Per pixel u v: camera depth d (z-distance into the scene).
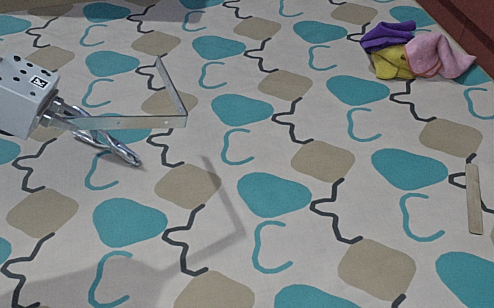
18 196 0.924
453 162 0.942
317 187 0.912
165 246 0.836
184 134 1.023
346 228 0.847
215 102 1.090
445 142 0.979
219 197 0.904
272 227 0.854
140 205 0.898
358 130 1.012
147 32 1.293
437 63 1.130
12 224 0.880
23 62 0.747
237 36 1.266
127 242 0.844
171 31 1.293
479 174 0.919
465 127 1.006
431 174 0.924
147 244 0.840
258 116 1.053
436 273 0.783
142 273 0.802
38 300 0.776
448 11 1.392
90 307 0.765
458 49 1.190
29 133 0.730
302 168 0.946
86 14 1.365
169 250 0.830
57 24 1.335
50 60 1.221
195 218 0.874
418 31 1.249
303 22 1.299
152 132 1.031
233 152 0.982
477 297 0.753
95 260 0.822
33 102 0.700
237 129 1.027
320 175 0.932
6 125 0.721
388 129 1.011
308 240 0.833
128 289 0.783
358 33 1.254
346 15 1.314
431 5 1.460
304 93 1.100
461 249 0.811
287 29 1.279
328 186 0.913
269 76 1.147
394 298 0.756
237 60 1.194
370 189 0.904
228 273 0.796
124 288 0.785
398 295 0.759
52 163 0.979
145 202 0.903
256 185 0.921
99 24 1.328
